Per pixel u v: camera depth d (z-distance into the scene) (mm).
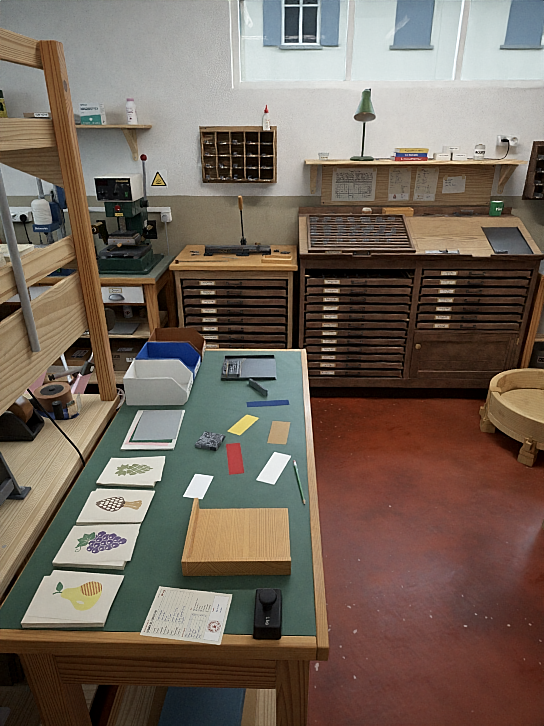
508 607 1967
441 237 3159
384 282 3105
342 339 3276
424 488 2614
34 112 3279
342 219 3276
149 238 3270
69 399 1614
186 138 3321
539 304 3155
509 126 3238
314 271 3346
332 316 3209
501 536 2307
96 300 1504
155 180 3437
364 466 2785
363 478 2690
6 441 1443
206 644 876
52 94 1270
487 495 2564
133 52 3118
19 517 1162
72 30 3077
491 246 3070
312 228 3200
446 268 3053
